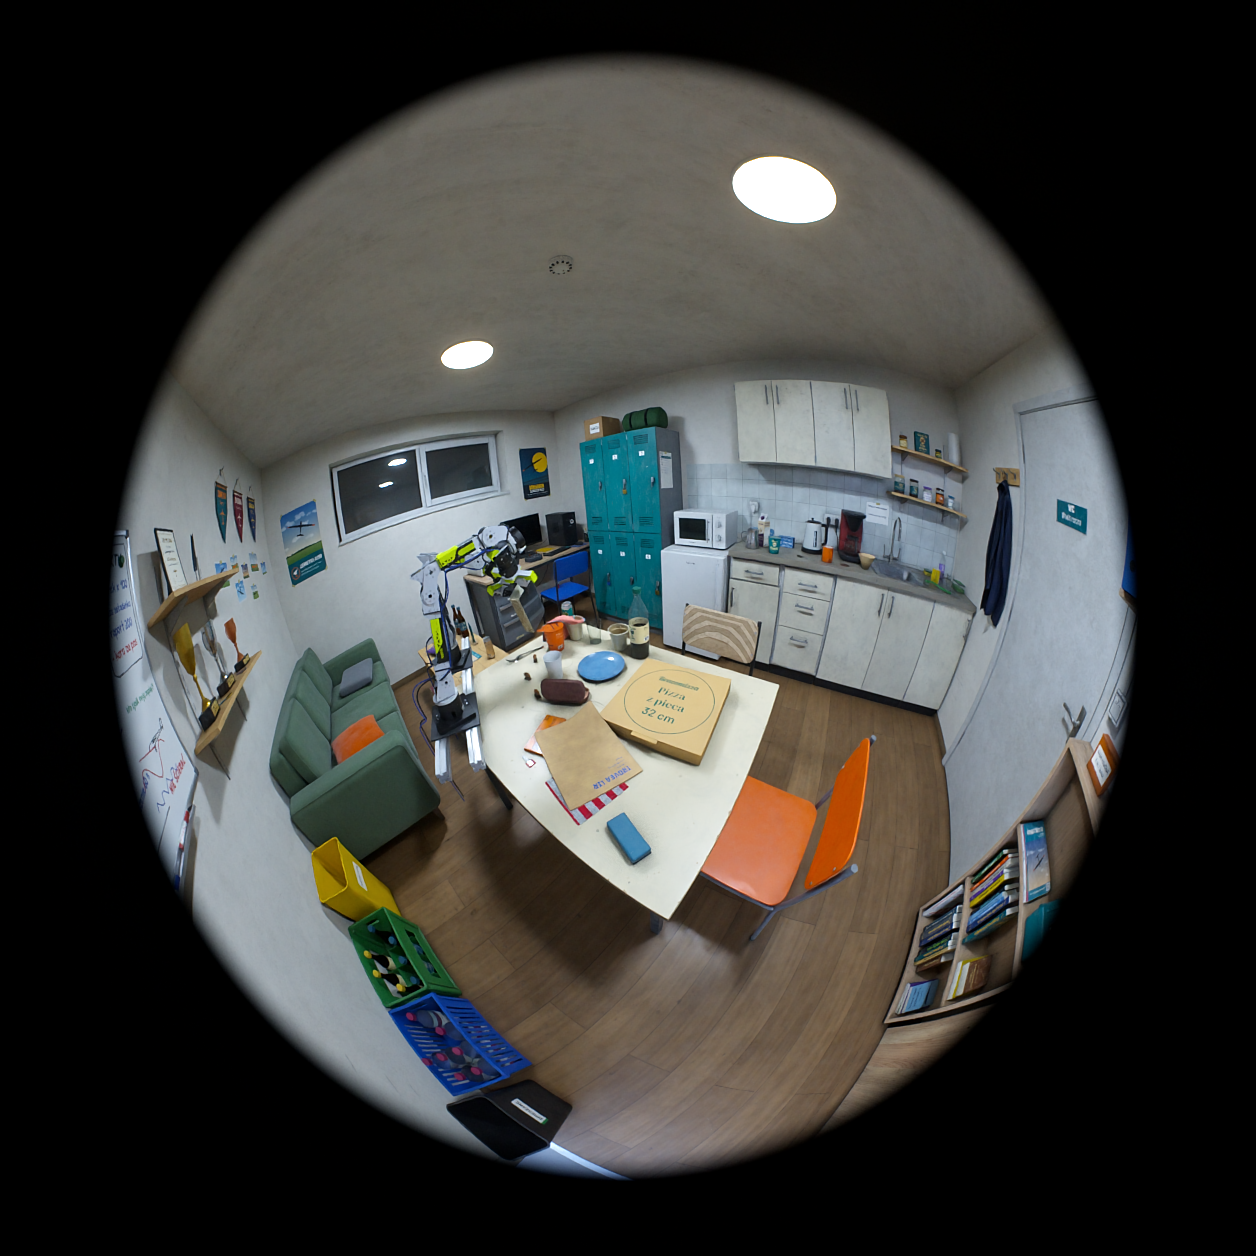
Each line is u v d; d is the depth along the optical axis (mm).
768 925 643
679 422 2335
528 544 3160
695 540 2262
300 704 798
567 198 261
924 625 1155
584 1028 322
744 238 418
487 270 547
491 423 2576
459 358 1146
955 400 620
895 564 1524
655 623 2809
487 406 2364
